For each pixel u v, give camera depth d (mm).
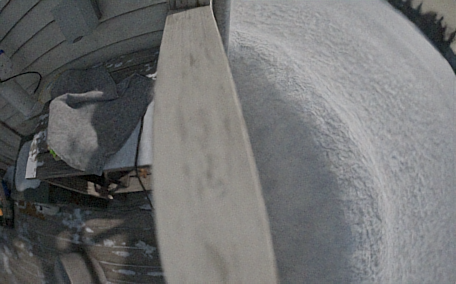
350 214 450
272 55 919
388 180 746
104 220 942
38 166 324
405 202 712
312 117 680
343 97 973
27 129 637
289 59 949
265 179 728
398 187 750
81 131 318
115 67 490
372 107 1042
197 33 340
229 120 243
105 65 499
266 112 807
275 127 762
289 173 650
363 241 397
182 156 218
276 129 757
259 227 184
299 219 558
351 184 495
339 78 1109
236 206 194
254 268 162
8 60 192
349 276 360
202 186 203
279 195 656
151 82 442
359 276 344
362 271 348
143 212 998
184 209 191
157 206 190
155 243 917
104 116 391
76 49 415
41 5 181
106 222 938
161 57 301
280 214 622
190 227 182
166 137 229
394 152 877
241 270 161
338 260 408
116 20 396
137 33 467
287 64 902
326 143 612
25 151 498
